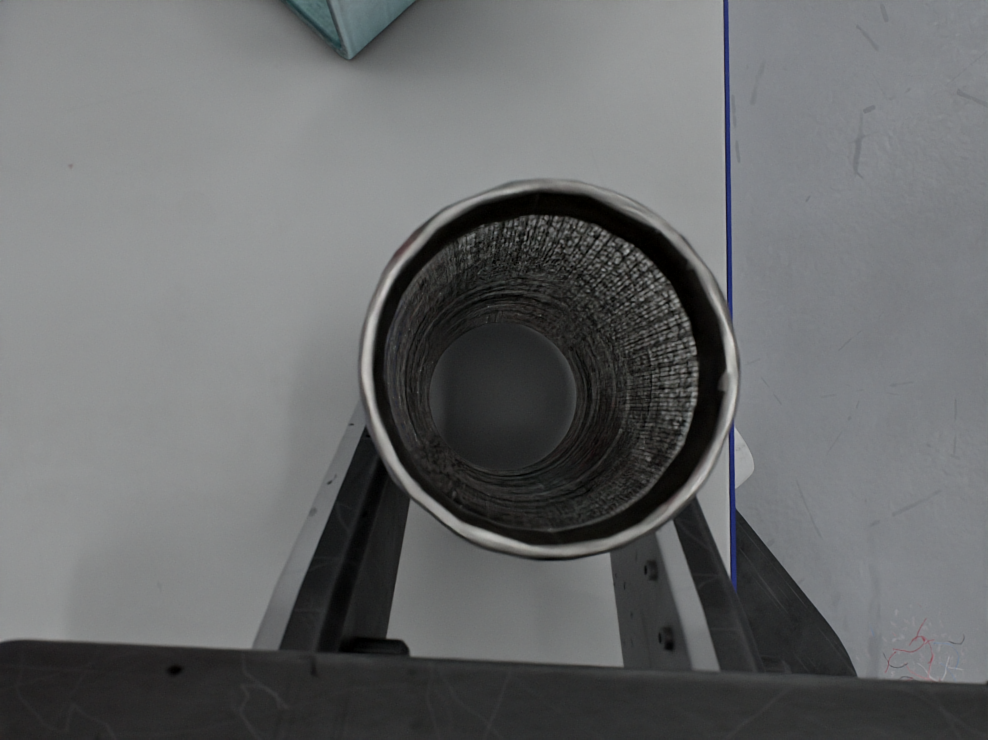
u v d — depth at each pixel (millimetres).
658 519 53
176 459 126
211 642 122
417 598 126
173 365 128
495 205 58
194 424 127
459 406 131
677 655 61
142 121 135
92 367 127
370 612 74
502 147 139
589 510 67
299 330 131
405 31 142
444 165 138
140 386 127
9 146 132
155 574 123
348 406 130
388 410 59
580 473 89
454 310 98
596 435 101
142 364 128
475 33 143
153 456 126
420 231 56
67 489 124
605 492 70
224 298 131
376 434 53
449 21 143
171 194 133
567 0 145
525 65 142
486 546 52
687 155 142
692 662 57
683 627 60
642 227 59
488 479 103
